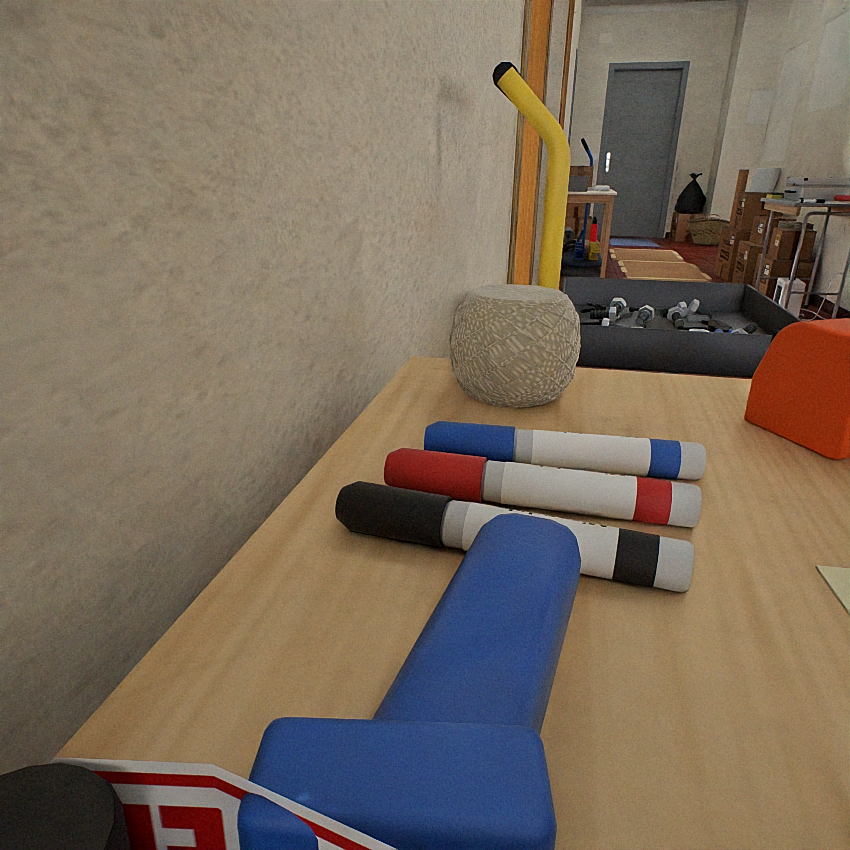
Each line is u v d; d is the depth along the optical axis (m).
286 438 0.385
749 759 0.178
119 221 0.227
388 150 0.538
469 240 1.013
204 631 0.222
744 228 5.660
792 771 0.175
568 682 0.202
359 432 0.389
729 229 5.860
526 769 0.113
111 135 0.220
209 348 0.292
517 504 0.300
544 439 0.335
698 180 9.133
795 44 5.914
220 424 0.308
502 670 0.148
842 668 0.211
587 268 5.991
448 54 0.735
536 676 0.152
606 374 0.508
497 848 0.105
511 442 0.335
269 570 0.255
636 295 0.989
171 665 0.207
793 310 4.363
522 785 0.111
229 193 0.297
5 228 0.183
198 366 0.285
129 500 0.246
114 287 0.228
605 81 8.937
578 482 0.291
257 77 0.314
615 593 0.245
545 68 2.387
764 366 0.396
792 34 6.033
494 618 0.164
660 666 0.210
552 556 0.192
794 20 6.021
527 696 0.145
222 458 0.313
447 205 0.810
